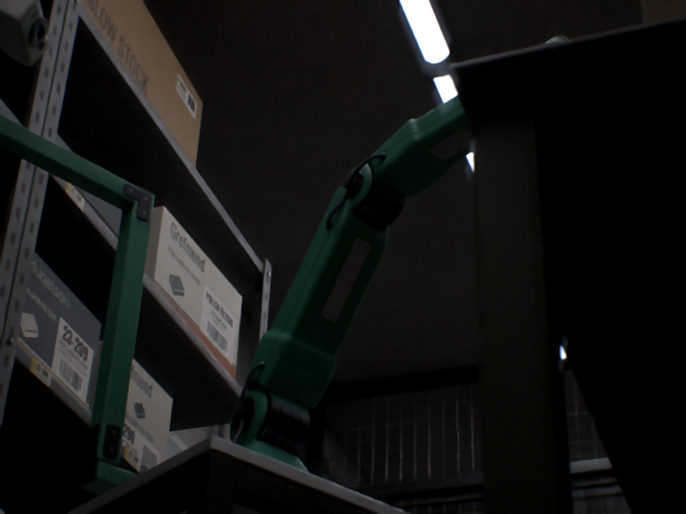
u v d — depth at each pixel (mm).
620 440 1429
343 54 3372
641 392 1434
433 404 4879
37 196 2264
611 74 1018
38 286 2318
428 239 4023
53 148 1789
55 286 2374
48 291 2348
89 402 2425
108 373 1706
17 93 2723
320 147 3680
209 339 2931
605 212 1171
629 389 1430
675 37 991
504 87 1042
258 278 3257
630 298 1283
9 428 2331
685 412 1468
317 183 3814
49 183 2349
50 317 2340
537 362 900
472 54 3357
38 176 2278
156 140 2833
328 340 1838
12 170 2321
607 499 5506
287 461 1776
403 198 1853
